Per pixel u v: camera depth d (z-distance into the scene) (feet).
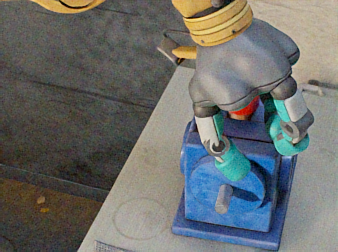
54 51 6.716
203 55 2.834
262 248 3.416
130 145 7.083
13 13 6.609
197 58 2.871
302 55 6.032
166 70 6.488
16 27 6.686
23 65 6.908
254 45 2.786
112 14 6.325
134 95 6.738
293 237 3.463
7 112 7.294
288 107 2.821
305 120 2.864
